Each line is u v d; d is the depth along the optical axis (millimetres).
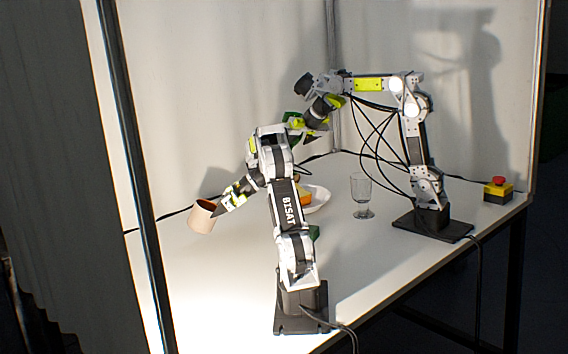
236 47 1961
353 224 1711
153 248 848
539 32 1620
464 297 2760
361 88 1573
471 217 1687
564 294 2712
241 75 2002
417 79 1487
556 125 4356
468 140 1922
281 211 1297
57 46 803
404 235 1613
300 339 1198
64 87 824
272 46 2086
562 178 4081
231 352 1176
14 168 1223
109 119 1697
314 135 1784
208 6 1846
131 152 785
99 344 1091
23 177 1178
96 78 1647
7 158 1220
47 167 1067
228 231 1740
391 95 2138
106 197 859
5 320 1666
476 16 1779
